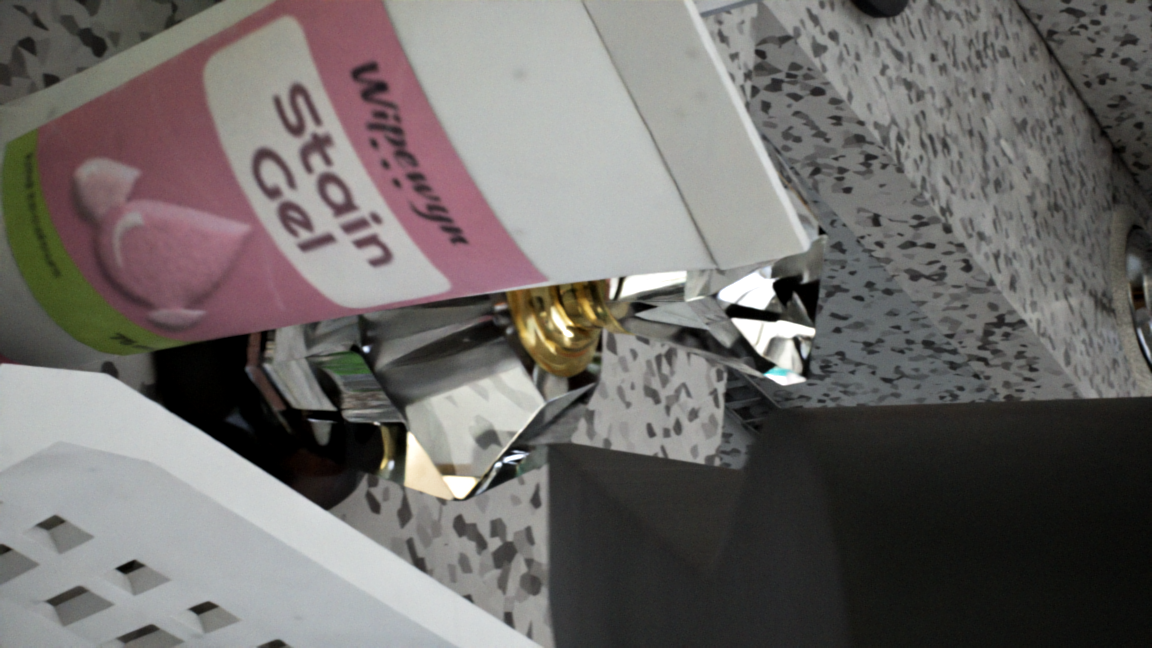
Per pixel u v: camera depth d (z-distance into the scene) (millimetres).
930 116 652
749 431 775
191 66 246
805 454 51
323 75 239
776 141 617
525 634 408
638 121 238
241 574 268
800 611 52
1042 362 719
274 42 240
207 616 283
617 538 89
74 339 268
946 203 650
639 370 465
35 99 268
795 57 579
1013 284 692
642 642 81
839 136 611
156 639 289
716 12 415
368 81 238
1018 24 749
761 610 57
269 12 240
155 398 330
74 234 257
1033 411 52
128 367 326
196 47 246
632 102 236
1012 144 717
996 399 747
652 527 79
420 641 286
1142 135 814
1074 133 784
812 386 753
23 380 227
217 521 255
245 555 263
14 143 262
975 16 709
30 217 258
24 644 284
